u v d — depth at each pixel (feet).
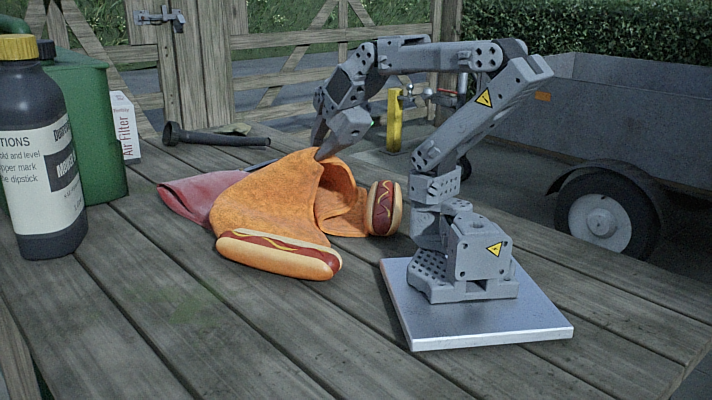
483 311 1.643
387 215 2.186
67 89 2.266
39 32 7.124
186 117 8.899
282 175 2.175
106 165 2.461
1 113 1.794
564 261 2.058
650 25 9.896
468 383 1.431
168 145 3.342
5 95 1.801
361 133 1.998
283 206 2.246
